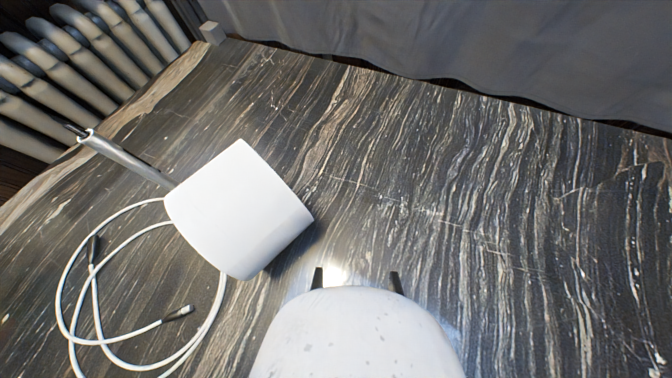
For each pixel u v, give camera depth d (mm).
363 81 437
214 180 210
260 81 475
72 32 579
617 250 257
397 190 323
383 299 82
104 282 313
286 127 406
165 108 472
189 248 321
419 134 364
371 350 63
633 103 307
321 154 369
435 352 68
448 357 70
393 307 79
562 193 293
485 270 263
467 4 311
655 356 213
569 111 344
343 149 368
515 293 250
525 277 255
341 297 82
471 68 378
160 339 271
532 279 254
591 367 215
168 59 741
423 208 307
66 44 541
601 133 326
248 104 446
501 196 301
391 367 59
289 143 388
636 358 214
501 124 354
